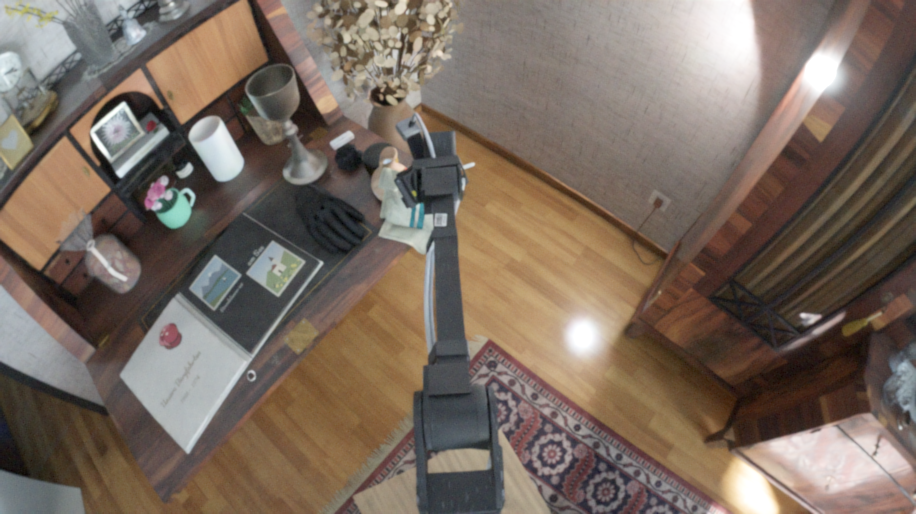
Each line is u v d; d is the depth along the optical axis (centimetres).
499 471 38.4
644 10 108.9
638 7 109.5
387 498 82.3
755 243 89.2
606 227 193.0
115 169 87.5
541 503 81.1
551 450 146.5
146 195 104.5
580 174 186.7
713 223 109.5
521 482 83.6
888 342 69.6
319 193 99.4
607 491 137.6
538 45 148.4
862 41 39.9
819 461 89.9
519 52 157.3
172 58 82.4
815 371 93.5
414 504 81.7
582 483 139.7
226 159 103.0
